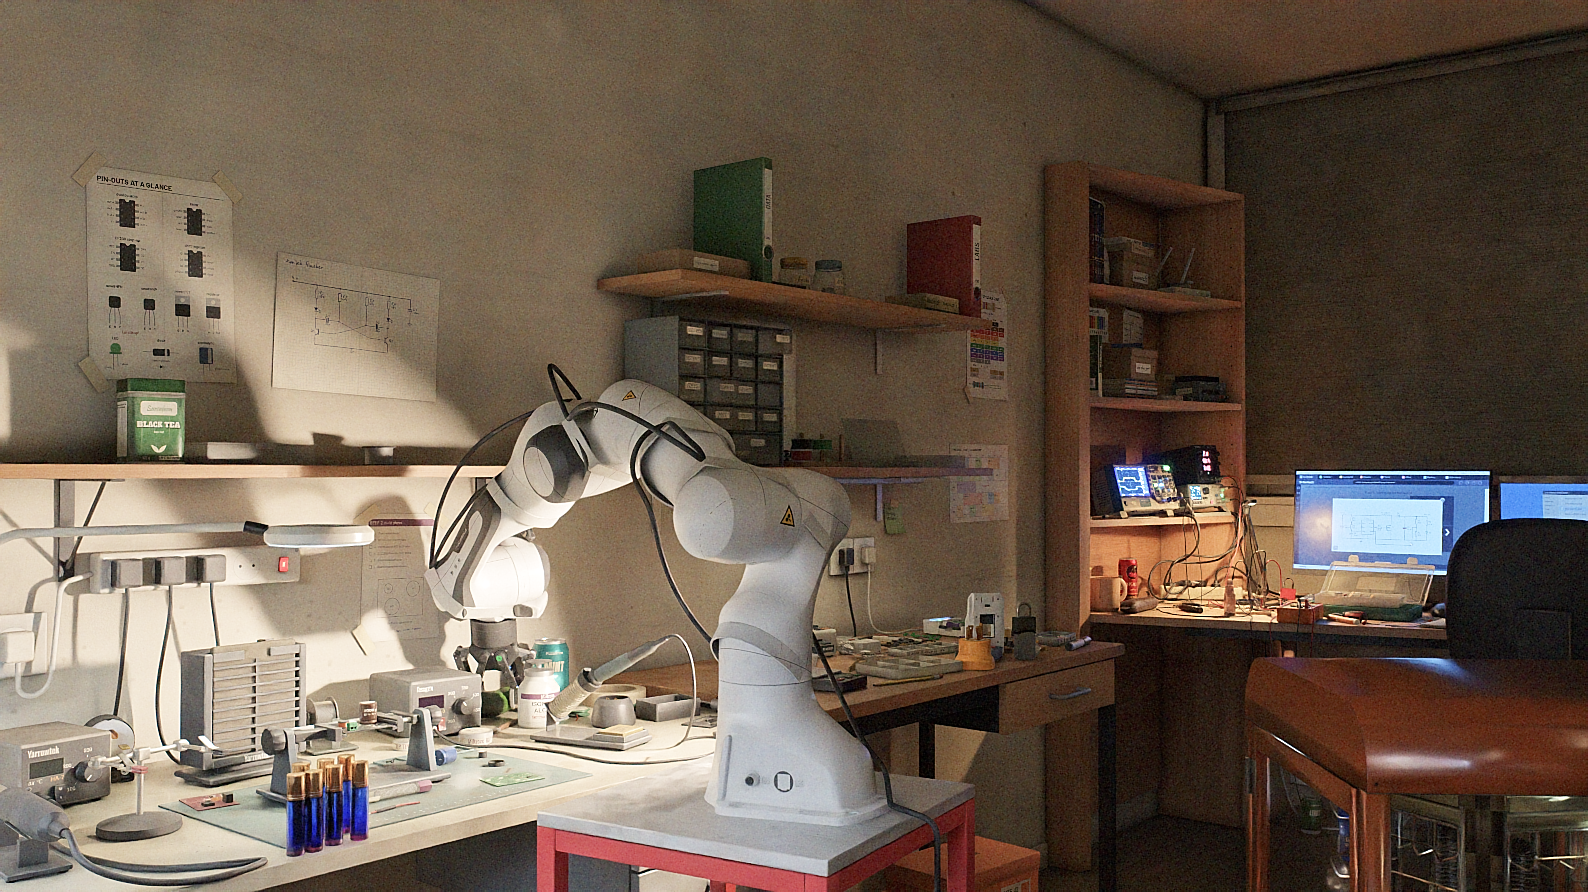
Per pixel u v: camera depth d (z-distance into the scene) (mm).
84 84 1841
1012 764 3742
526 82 2435
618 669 1990
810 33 3075
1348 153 4489
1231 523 4308
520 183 2423
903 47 3364
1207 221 4372
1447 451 4272
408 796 1669
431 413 2271
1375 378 4418
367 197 2180
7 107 1765
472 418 2336
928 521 3430
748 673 1519
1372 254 4433
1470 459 4229
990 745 3652
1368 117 4450
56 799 1601
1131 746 4276
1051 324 3886
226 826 1528
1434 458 4297
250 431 2021
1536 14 3920
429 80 2274
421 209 2259
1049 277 3892
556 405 1847
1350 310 4474
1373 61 4371
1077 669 2854
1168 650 4439
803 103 3053
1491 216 4204
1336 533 4117
